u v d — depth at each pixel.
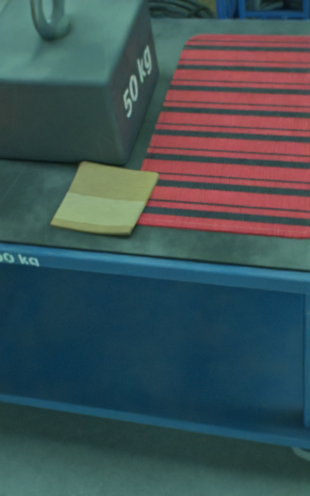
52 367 1.425
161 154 1.102
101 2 1.104
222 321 1.435
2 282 1.576
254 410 1.310
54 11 1.070
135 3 1.091
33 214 1.068
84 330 1.468
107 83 0.992
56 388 1.395
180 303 1.476
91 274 1.555
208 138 1.109
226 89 1.173
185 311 1.462
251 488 1.394
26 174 1.123
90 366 1.415
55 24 1.060
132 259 0.997
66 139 1.082
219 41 1.254
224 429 1.298
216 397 1.336
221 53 1.232
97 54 1.025
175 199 1.041
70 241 1.025
